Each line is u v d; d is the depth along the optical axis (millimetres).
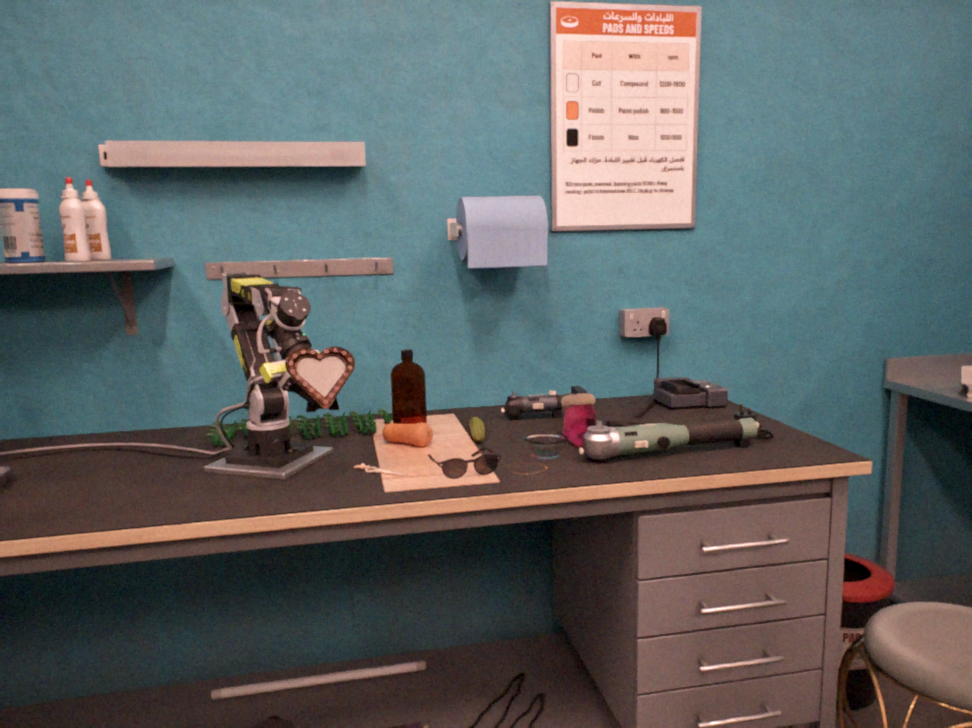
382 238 2116
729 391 2412
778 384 2443
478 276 2188
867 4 2289
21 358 1982
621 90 2169
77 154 1930
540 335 2255
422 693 2087
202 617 2192
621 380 2332
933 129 2402
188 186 1994
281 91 2001
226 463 1690
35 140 1906
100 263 1780
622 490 1552
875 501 2592
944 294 2511
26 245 1777
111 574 2120
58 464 1761
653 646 1662
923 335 2521
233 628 2215
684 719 1709
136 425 2067
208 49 1950
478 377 2238
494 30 2084
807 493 1686
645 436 1683
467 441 1869
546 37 2115
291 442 1794
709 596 1669
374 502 1463
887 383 2490
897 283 2469
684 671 1688
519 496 1508
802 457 1686
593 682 2119
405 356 1947
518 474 1611
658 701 1688
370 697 2075
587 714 1982
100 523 1391
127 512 1443
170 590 2160
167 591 2159
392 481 1582
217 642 2213
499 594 2369
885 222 2423
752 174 2305
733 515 1648
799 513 1680
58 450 1878
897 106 2364
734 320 2375
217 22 1944
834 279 2421
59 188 1934
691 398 2144
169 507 1463
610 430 1674
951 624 1786
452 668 2201
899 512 2620
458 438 1898
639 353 2329
